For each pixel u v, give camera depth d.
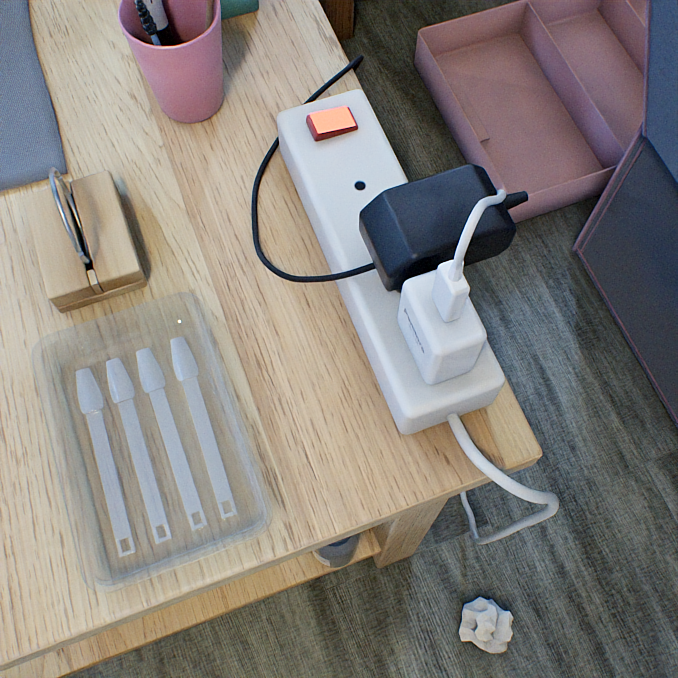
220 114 0.472
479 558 0.803
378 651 0.765
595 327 0.913
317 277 0.390
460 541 0.810
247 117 0.471
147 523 0.371
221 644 0.766
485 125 1.029
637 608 0.784
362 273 0.385
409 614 0.780
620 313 0.892
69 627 0.351
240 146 0.462
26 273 0.425
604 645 0.770
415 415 0.357
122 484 0.378
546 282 0.937
